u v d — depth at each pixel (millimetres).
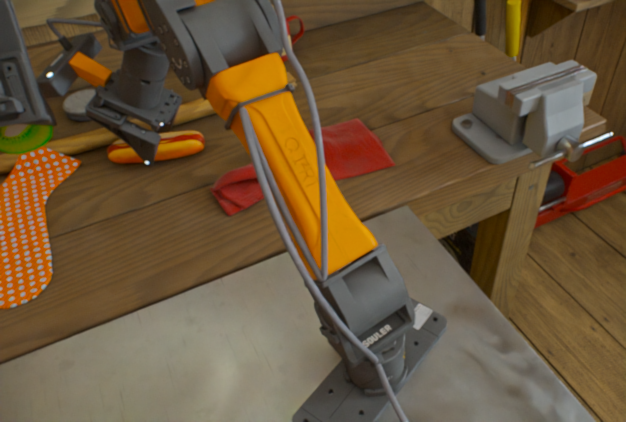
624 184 2028
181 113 897
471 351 585
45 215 756
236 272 669
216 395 552
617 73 1902
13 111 385
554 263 1852
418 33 1146
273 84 455
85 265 692
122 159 819
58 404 547
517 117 802
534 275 1815
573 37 1658
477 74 1022
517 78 766
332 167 820
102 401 549
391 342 509
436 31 1152
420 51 1089
